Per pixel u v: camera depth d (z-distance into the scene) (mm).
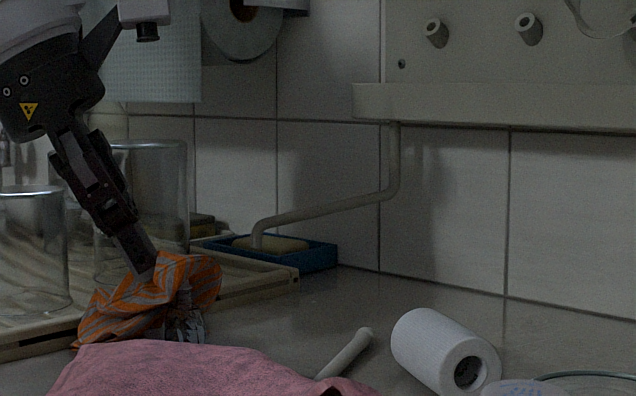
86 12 979
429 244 831
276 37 957
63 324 626
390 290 806
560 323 688
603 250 703
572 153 715
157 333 619
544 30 707
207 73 1046
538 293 751
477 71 757
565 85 647
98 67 594
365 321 701
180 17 857
